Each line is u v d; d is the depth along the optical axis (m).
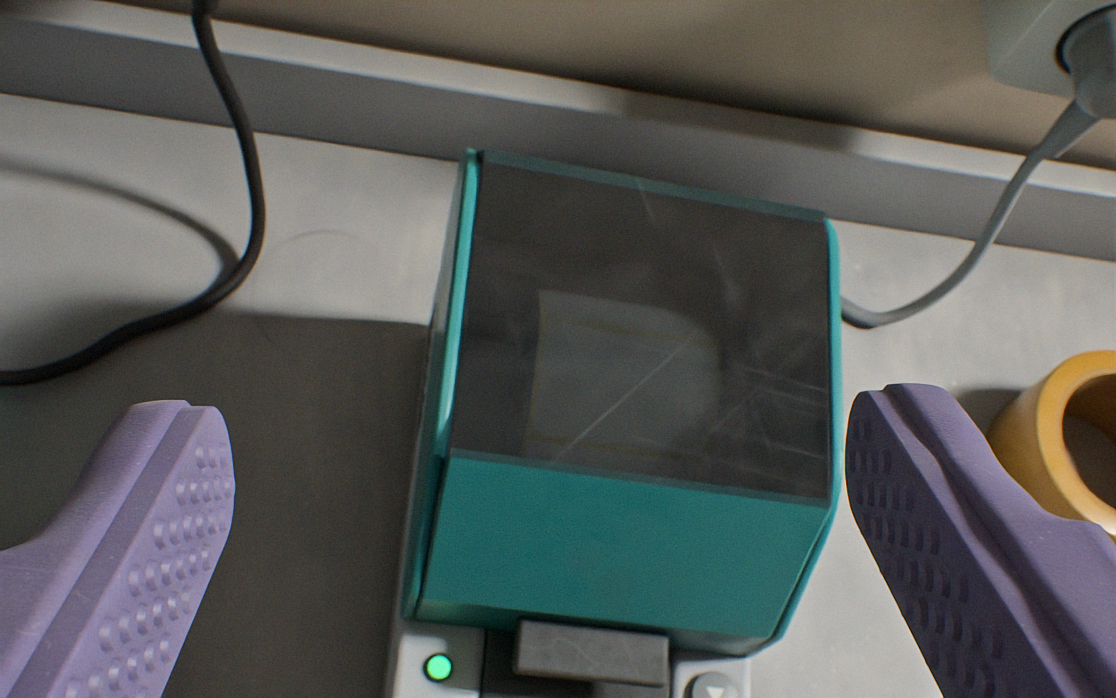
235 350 0.517
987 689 0.103
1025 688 0.095
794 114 0.569
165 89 0.531
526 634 0.391
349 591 0.490
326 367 0.523
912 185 0.584
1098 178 0.590
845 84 0.548
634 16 0.511
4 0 0.492
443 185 0.570
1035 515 0.113
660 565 0.375
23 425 0.485
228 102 0.471
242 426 0.505
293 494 0.500
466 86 0.527
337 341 0.529
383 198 0.560
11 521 0.471
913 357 0.594
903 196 0.593
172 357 0.510
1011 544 0.108
